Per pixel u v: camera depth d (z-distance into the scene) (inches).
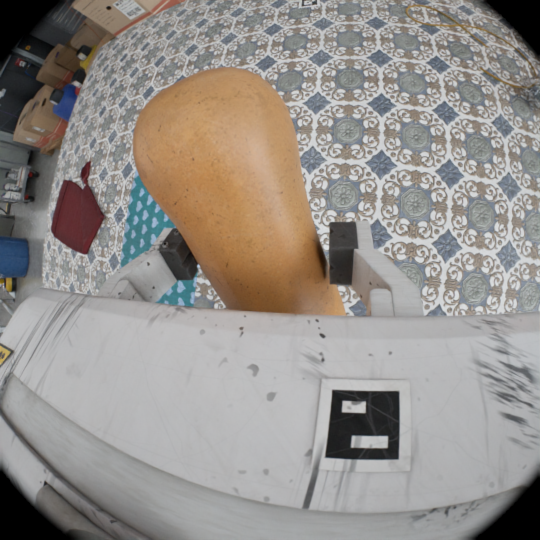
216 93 2.24
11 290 92.95
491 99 10.69
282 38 15.60
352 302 14.23
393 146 13.31
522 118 9.91
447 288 12.37
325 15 14.36
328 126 14.62
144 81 20.68
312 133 14.97
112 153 21.68
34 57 55.61
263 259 3.11
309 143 15.04
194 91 2.22
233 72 2.39
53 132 61.27
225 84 2.28
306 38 14.95
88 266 22.65
